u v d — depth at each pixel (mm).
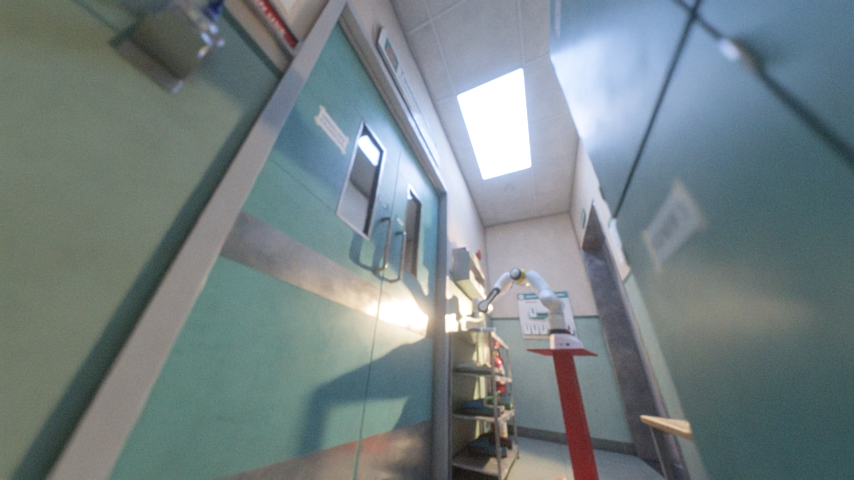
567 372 1517
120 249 397
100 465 343
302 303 785
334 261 942
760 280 244
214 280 575
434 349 1681
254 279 659
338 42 1183
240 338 607
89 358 354
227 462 546
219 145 557
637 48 389
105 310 374
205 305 552
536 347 3048
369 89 1395
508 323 3318
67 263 348
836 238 178
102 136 396
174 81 494
